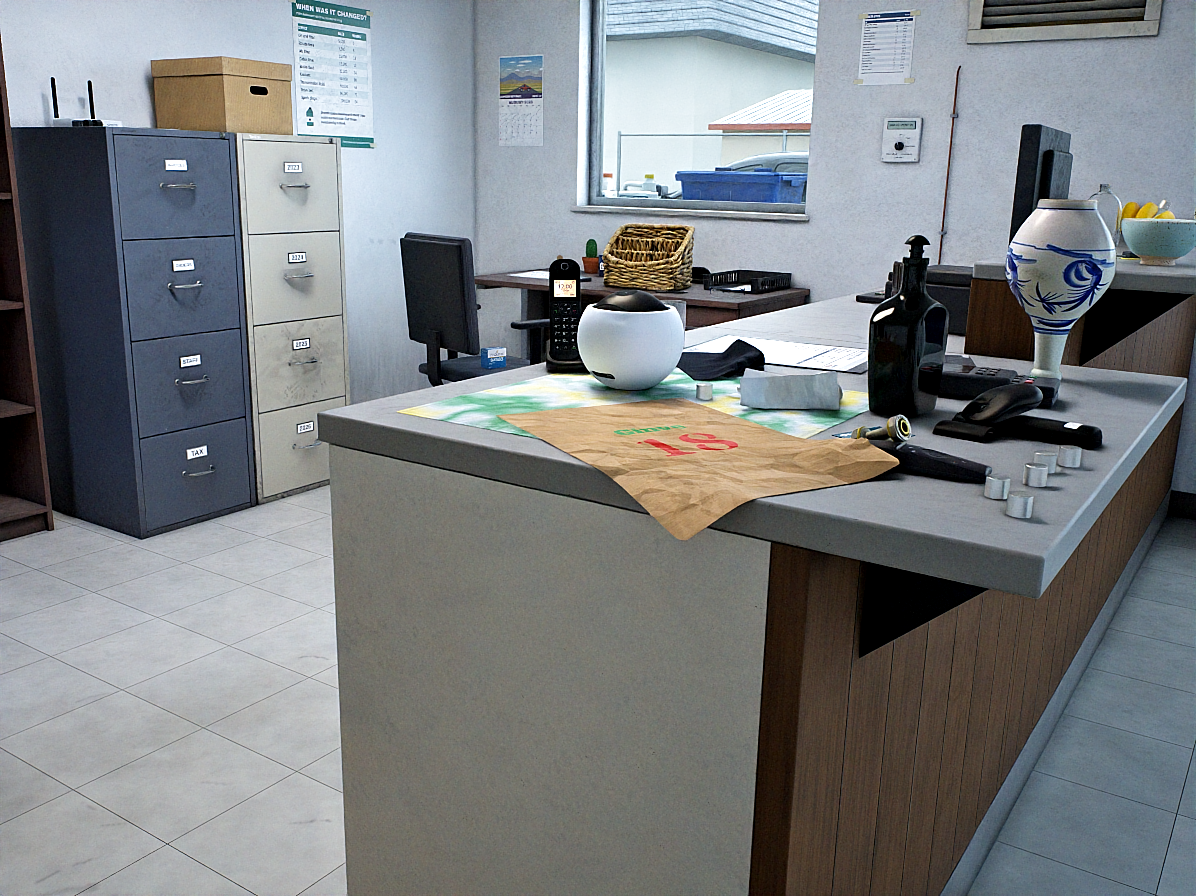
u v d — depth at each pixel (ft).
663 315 4.769
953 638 4.959
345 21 15.547
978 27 13.415
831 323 7.347
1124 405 4.845
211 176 11.747
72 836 6.552
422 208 17.456
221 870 6.265
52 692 8.321
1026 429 4.172
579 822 4.005
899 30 14.011
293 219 12.763
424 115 17.169
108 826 6.658
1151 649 9.490
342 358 13.751
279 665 8.847
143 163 11.058
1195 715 8.328
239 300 12.302
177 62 12.627
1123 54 12.648
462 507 4.031
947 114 13.883
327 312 13.424
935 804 5.178
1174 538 12.469
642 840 3.849
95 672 8.661
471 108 18.057
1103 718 8.252
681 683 3.619
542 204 17.719
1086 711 8.355
